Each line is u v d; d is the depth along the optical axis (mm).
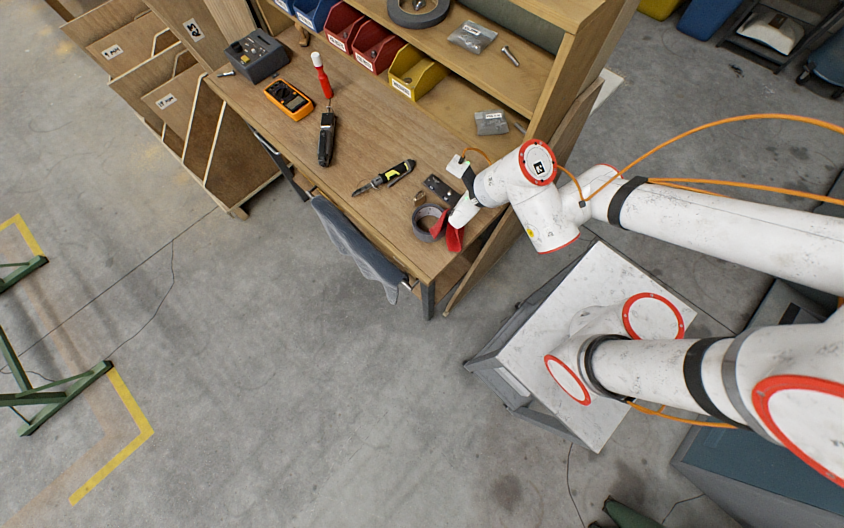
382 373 1601
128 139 2212
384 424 1517
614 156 2031
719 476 1177
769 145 2023
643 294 628
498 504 1389
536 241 551
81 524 1411
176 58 1538
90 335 1719
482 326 1669
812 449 251
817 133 2045
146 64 1475
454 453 1464
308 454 1482
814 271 319
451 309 1671
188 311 1750
